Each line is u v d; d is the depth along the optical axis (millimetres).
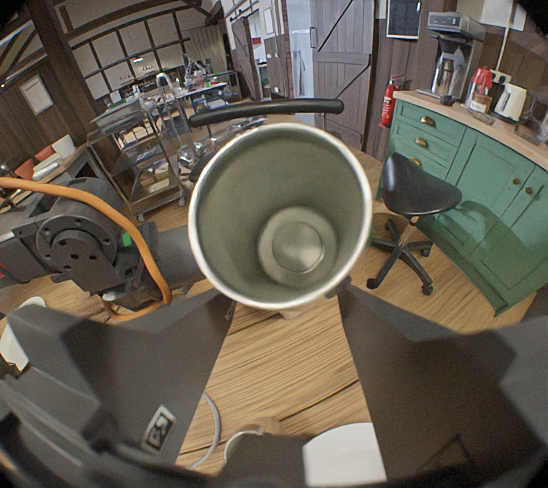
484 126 615
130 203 1712
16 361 320
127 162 1572
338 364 303
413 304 1057
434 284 1107
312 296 53
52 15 681
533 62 437
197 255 60
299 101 1337
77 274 120
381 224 1483
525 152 488
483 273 909
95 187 132
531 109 523
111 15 3176
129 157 1658
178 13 4764
